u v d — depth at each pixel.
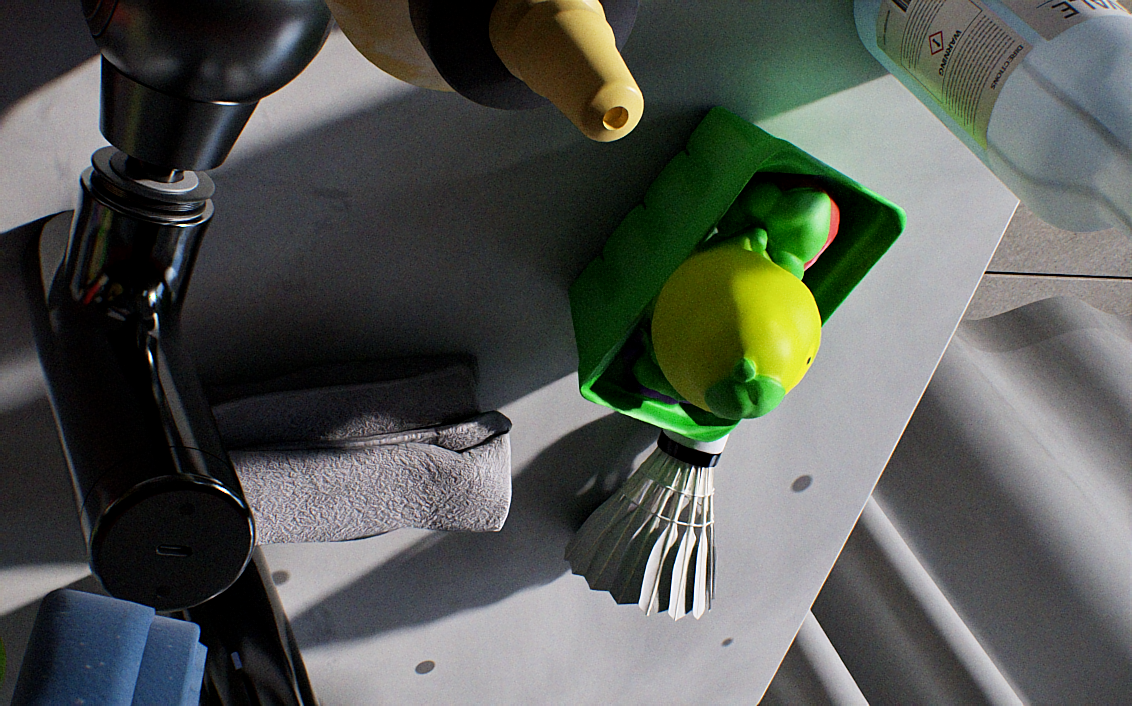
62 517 0.545
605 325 0.534
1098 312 1.817
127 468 0.362
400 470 0.537
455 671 0.687
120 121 0.399
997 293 1.858
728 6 0.516
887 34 0.513
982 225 0.633
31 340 0.493
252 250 0.505
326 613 0.631
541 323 0.574
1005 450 1.463
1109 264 1.909
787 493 0.697
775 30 0.529
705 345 0.473
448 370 0.545
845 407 0.674
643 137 0.538
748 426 0.657
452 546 0.634
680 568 0.614
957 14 0.481
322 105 0.481
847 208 0.551
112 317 0.413
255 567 0.569
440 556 0.635
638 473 0.626
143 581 0.368
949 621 1.196
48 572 0.559
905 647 1.196
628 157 0.541
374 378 0.550
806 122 0.561
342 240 0.516
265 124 0.477
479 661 0.689
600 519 0.626
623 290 0.534
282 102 0.474
